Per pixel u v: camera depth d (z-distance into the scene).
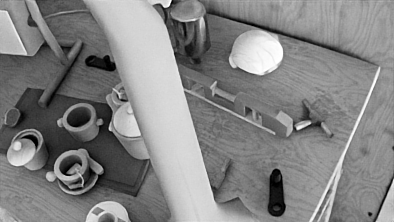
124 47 0.332
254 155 0.683
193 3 0.748
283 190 0.639
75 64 0.867
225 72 0.800
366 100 0.721
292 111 0.726
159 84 0.352
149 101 0.359
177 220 0.448
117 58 0.344
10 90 0.849
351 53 0.798
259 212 0.622
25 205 0.676
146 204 0.654
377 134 0.909
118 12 0.313
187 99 0.772
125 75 0.350
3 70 0.891
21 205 0.676
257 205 0.629
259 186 0.648
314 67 0.780
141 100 0.359
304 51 0.808
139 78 0.346
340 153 0.663
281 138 0.696
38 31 0.783
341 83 0.749
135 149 0.669
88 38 0.913
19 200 0.683
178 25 0.734
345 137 0.680
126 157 0.710
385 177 0.992
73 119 0.736
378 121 0.880
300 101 0.737
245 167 0.672
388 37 0.723
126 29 0.322
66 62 0.844
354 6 0.720
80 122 0.749
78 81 0.836
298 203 0.622
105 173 0.694
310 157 0.667
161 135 0.378
